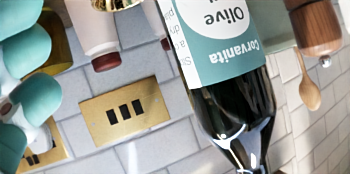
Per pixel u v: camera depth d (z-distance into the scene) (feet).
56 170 1.013
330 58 0.473
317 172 1.550
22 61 0.214
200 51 0.368
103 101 1.076
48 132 0.964
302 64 1.000
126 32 1.133
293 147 1.443
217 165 1.263
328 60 0.475
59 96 0.273
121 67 1.124
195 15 0.357
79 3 0.690
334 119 1.611
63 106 1.036
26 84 0.242
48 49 0.247
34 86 0.243
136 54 1.145
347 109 1.691
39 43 0.228
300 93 1.097
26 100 0.231
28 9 0.173
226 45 0.354
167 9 0.388
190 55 0.383
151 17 0.877
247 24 0.368
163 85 1.180
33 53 0.224
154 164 1.160
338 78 1.633
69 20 0.974
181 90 1.207
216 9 0.349
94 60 0.746
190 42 0.375
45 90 0.251
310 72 1.500
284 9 0.725
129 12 1.138
